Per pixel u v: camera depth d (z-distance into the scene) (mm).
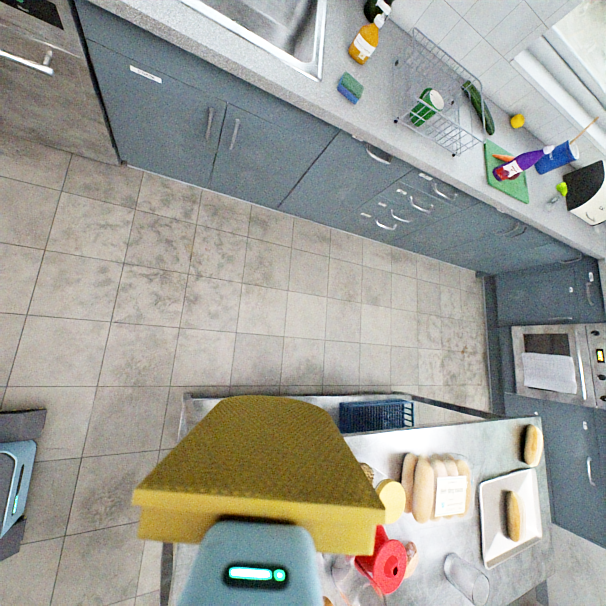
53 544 1067
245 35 763
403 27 1134
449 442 920
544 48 1312
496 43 1169
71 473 1122
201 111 955
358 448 750
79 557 1096
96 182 1316
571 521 1876
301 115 943
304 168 1222
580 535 1828
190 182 1500
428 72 1108
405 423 1739
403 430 836
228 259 1562
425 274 2349
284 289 1700
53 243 1205
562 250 1911
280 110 929
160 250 1403
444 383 2255
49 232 1205
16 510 931
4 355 1082
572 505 1884
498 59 1230
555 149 1477
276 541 88
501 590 930
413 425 1639
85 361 1196
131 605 1147
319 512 99
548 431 2059
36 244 1178
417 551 760
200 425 162
